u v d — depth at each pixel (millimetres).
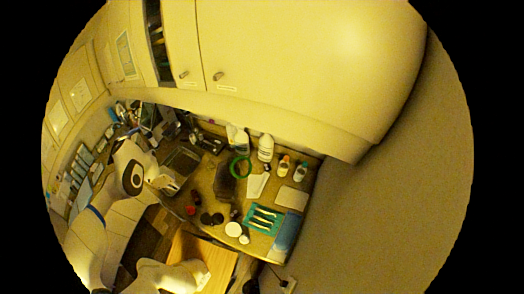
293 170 875
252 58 226
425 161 86
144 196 1259
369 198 218
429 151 79
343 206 327
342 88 199
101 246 98
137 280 171
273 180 833
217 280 530
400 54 86
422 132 97
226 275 555
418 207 79
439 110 52
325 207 467
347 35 123
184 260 580
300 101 261
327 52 163
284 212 719
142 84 418
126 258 933
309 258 357
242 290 998
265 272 893
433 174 65
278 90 262
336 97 218
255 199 763
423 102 89
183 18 172
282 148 875
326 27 129
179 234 675
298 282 306
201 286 487
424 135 92
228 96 350
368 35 102
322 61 180
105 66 406
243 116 386
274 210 723
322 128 307
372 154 262
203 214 689
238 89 298
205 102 401
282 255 576
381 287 59
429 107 75
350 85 187
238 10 148
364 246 158
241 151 872
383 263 90
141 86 431
